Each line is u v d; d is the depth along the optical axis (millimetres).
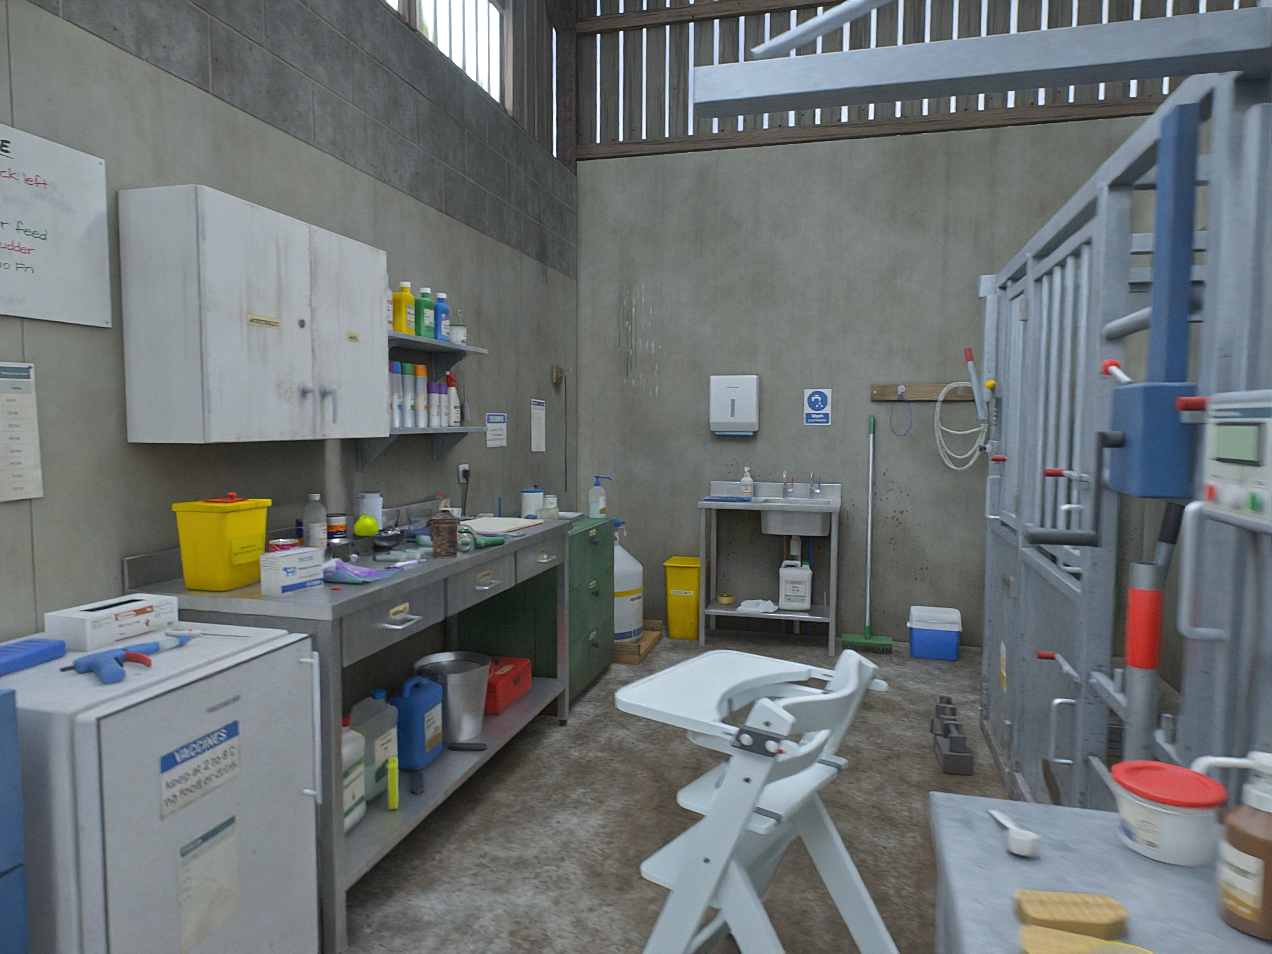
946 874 1013
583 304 5334
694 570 4929
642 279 5222
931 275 4780
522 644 3697
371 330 2647
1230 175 1303
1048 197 4595
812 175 4913
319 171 2766
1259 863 868
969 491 4807
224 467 2379
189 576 2052
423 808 2384
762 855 1825
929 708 3811
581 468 5413
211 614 2008
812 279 4953
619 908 2236
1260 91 1285
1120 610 4644
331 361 2448
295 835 1812
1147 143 1664
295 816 1810
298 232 2290
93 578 1975
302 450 2714
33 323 1817
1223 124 1315
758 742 1531
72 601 1923
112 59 1993
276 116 2554
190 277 1975
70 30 1885
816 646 4854
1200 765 903
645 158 5164
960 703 3881
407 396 3121
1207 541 1346
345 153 2901
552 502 4335
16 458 1781
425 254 3457
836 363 4951
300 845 1829
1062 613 2332
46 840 1370
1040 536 1535
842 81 1330
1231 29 1188
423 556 2580
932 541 4878
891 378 4876
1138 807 1040
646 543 5334
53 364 1864
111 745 1352
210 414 1991
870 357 4898
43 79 1826
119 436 2036
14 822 1290
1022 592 2795
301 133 2670
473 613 3749
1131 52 1223
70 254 1888
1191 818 1008
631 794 2919
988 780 3047
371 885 2341
